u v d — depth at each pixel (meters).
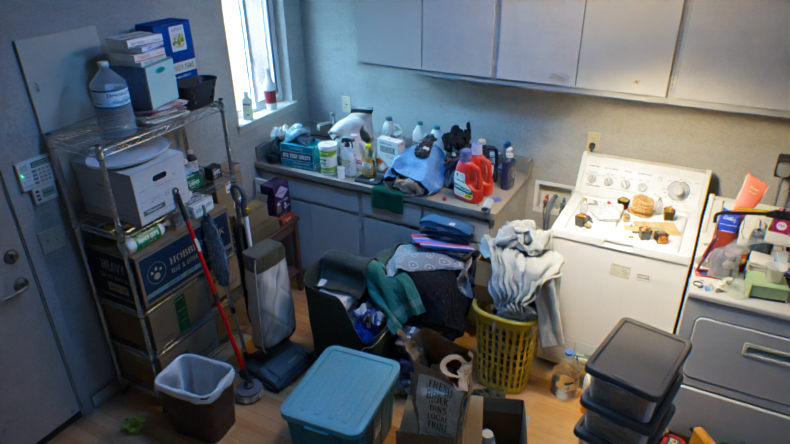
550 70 3.279
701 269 2.864
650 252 3.058
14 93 2.665
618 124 3.555
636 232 3.192
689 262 2.991
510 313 3.180
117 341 3.378
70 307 3.138
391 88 4.171
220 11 3.608
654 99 3.114
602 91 3.218
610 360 2.475
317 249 4.265
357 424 2.751
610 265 3.202
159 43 2.915
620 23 3.020
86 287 3.197
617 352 2.518
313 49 4.338
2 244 2.762
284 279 3.389
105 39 2.800
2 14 2.555
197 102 3.154
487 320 3.268
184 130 3.477
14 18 2.600
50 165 2.852
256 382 3.469
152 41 2.830
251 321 3.389
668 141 3.465
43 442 3.171
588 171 3.619
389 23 3.609
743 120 3.242
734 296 2.675
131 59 2.768
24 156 2.762
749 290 2.651
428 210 3.672
